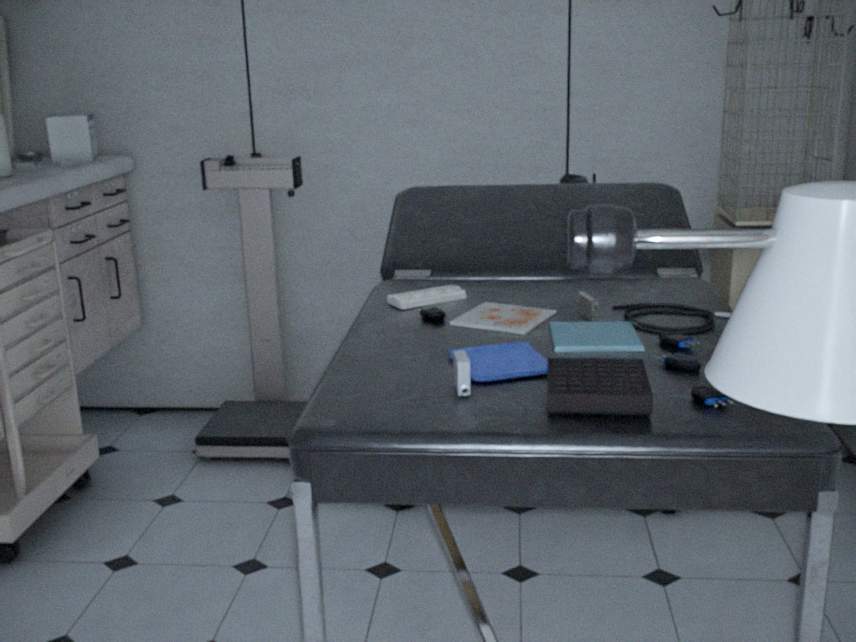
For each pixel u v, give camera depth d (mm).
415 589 2157
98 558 2331
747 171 2860
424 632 1997
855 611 2025
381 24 2838
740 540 2326
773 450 1197
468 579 1541
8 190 2304
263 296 3022
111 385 3276
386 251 2237
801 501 1209
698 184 2885
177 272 3131
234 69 2919
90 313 2801
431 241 2233
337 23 2849
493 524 2440
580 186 2416
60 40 2944
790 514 2446
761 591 2109
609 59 2804
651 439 1218
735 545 2304
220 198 3043
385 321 1765
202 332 3185
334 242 3049
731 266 2583
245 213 2947
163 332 3199
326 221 3032
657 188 2383
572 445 1224
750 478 1207
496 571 2221
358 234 3034
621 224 787
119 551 2362
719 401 1293
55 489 2480
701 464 1208
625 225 787
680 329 1651
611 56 2801
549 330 1668
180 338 3199
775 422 1248
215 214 3060
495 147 2912
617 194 2365
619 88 2826
